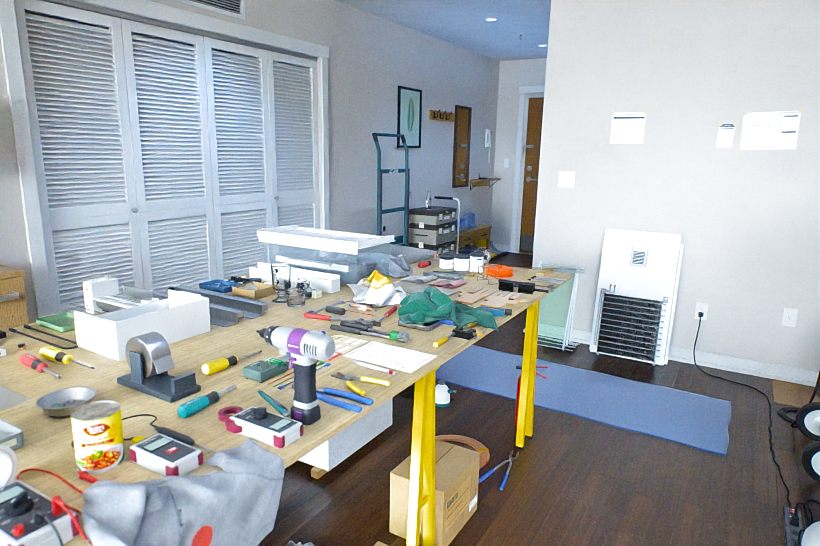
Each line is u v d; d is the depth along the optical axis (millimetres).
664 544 2037
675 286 3728
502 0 4443
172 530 842
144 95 3300
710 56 3457
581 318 4144
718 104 3477
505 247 7830
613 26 3702
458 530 2068
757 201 3461
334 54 4614
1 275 2461
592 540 2048
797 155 3322
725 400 3231
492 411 3034
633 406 3127
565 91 3925
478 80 6964
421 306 1934
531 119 7340
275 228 2629
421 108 5849
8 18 2628
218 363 1426
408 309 1939
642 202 3794
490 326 1841
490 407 3081
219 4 3623
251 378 1385
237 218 4005
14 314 2532
